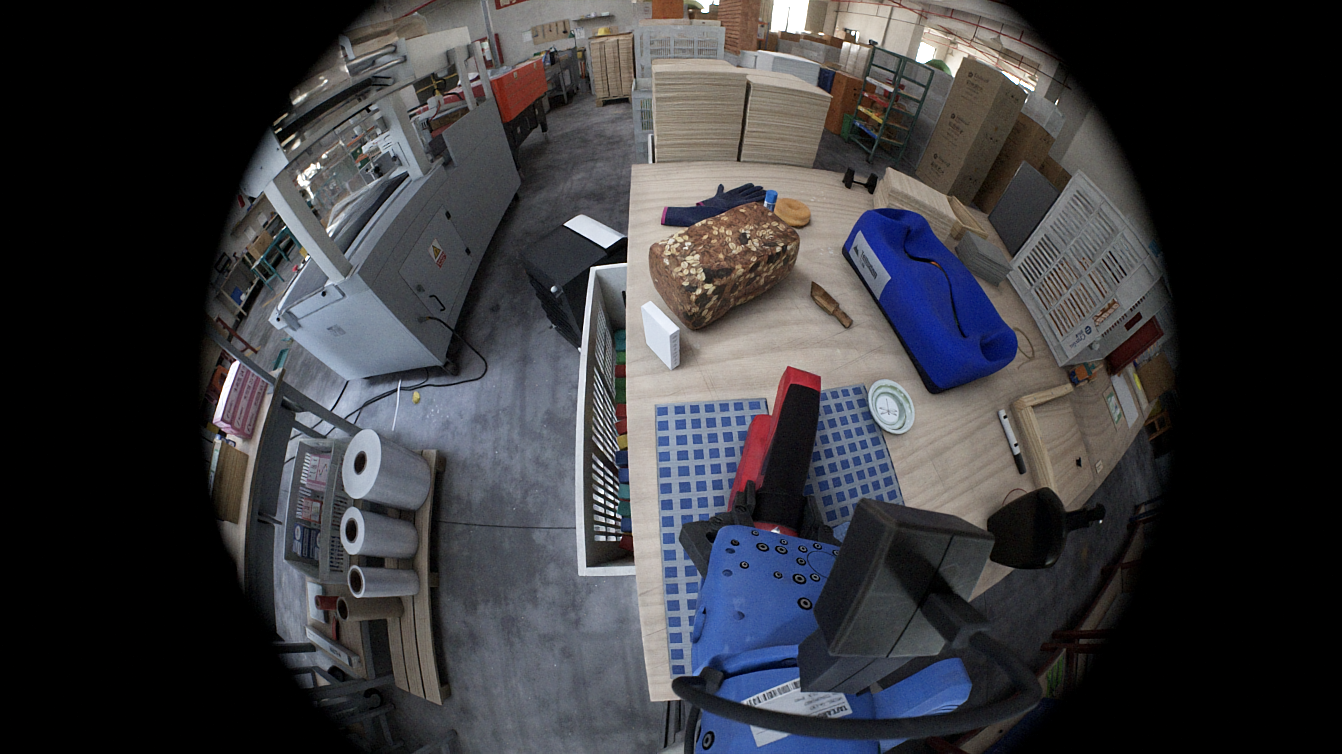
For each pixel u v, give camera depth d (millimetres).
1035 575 832
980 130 1610
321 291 643
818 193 782
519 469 1129
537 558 975
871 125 2696
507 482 1100
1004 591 834
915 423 455
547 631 849
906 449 434
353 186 960
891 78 2524
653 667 294
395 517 836
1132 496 862
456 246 1269
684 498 398
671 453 427
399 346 1025
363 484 687
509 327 1452
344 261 616
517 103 1685
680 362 497
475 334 1432
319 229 471
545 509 1064
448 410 1229
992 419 458
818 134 783
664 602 336
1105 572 642
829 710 64
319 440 743
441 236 1131
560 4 3317
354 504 798
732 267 440
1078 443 408
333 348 900
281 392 474
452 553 941
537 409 1252
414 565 827
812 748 51
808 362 503
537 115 2278
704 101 690
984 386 494
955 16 2182
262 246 1414
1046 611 709
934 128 2278
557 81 3767
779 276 531
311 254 489
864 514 74
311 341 807
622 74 3026
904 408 455
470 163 1261
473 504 1045
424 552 860
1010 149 1821
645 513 390
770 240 465
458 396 1264
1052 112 1018
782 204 663
